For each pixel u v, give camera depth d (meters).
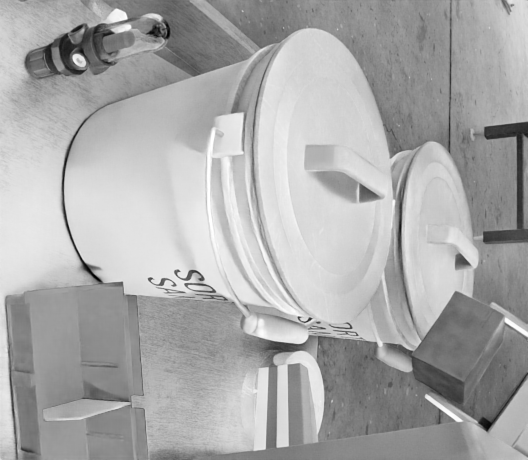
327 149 0.615
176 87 0.679
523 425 0.617
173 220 0.628
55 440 0.677
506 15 6.183
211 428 0.887
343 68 0.695
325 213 0.647
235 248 0.604
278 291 0.619
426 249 0.861
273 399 0.211
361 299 0.697
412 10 4.136
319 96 0.651
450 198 0.950
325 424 2.974
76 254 0.717
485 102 5.357
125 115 0.689
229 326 0.931
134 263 0.684
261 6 2.727
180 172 0.616
